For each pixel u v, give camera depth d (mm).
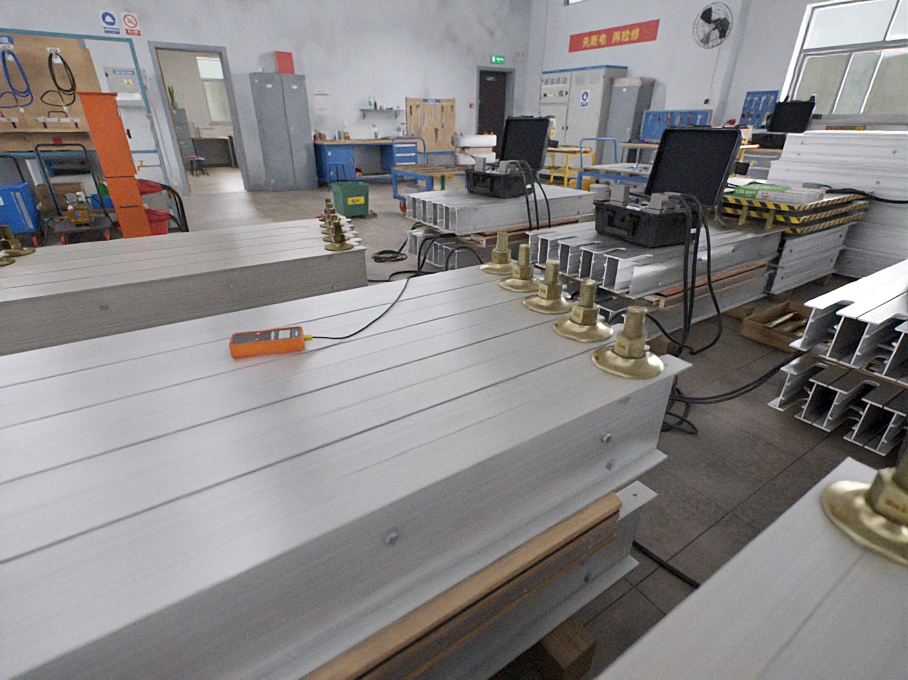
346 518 589
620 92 8135
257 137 7891
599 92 8289
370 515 603
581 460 918
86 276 1792
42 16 6052
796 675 427
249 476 658
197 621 553
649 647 448
